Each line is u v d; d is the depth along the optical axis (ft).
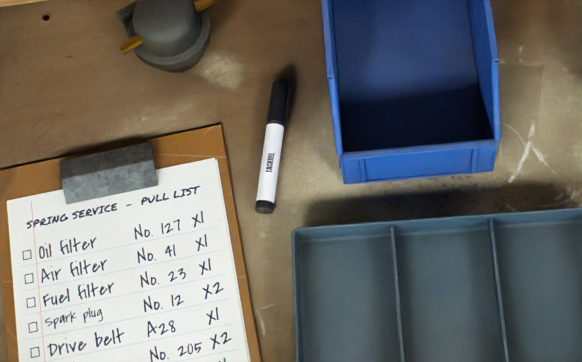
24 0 2.973
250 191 3.387
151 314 3.252
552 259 3.198
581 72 3.431
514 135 3.371
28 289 3.320
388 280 3.223
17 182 3.468
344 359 3.146
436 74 3.464
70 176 3.411
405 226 3.228
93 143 3.506
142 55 3.459
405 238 3.268
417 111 3.421
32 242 3.380
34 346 3.246
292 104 3.489
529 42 3.489
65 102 3.574
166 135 3.481
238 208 3.370
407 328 3.162
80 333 3.248
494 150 3.185
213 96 3.528
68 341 3.242
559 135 3.356
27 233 3.393
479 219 3.198
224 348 3.189
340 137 3.122
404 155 3.148
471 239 3.246
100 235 3.366
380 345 3.151
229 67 3.563
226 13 3.643
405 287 3.210
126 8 3.496
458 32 3.514
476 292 3.183
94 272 3.321
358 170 3.264
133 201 3.399
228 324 3.216
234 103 3.511
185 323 3.231
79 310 3.277
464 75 3.453
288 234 3.321
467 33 3.509
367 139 3.401
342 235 3.278
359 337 3.166
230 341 3.195
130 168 3.406
